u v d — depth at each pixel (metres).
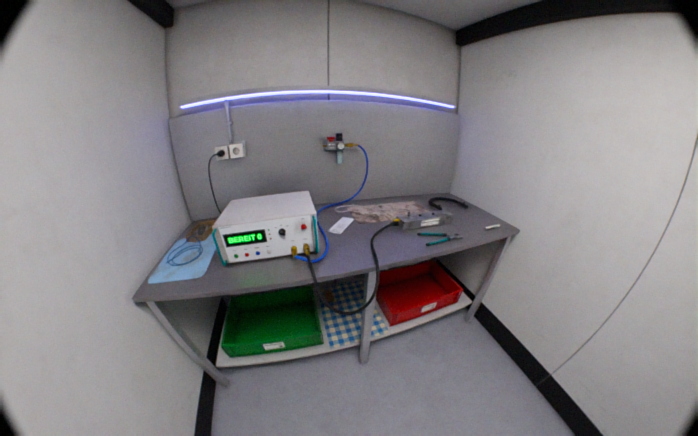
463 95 1.248
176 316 0.783
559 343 0.728
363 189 1.354
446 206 1.301
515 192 1.028
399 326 1.221
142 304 0.562
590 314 0.577
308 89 0.942
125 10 0.277
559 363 0.700
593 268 0.585
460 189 1.511
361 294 1.493
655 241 0.292
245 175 1.085
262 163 1.086
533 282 0.943
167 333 0.673
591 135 0.517
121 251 0.497
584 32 0.343
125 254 0.517
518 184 0.997
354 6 0.843
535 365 0.862
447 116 1.272
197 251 0.786
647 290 0.313
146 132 0.646
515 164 0.991
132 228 0.573
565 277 0.739
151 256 0.683
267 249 0.739
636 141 0.321
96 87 0.302
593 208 0.576
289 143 1.083
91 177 0.357
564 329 0.712
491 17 0.731
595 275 0.572
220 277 0.650
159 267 0.658
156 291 0.541
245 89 0.845
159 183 0.784
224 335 0.949
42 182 0.175
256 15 0.735
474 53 1.015
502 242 1.080
